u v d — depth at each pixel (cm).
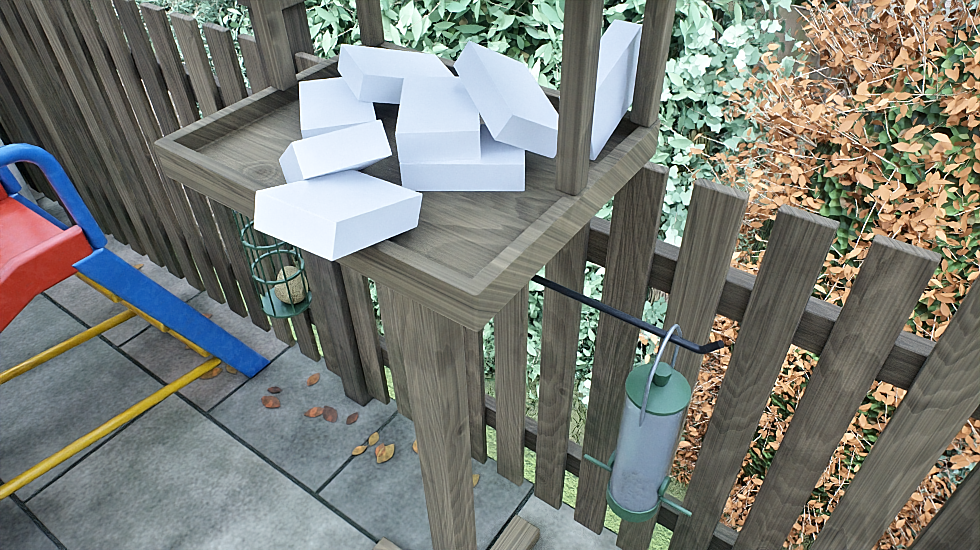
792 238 84.2
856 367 89.1
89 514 167.0
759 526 119.2
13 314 134.9
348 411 189.7
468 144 59.6
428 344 82.0
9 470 177.1
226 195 62.8
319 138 52.8
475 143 59.6
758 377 100.1
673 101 439.1
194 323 173.4
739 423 107.9
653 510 76.4
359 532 162.1
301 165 52.3
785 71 422.4
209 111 152.8
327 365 193.6
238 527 163.6
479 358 143.5
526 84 64.6
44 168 129.9
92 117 194.7
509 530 156.8
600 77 61.2
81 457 179.9
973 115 256.4
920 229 272.9
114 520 165.7
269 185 63.7
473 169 60.6
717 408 108.9
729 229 88.9
